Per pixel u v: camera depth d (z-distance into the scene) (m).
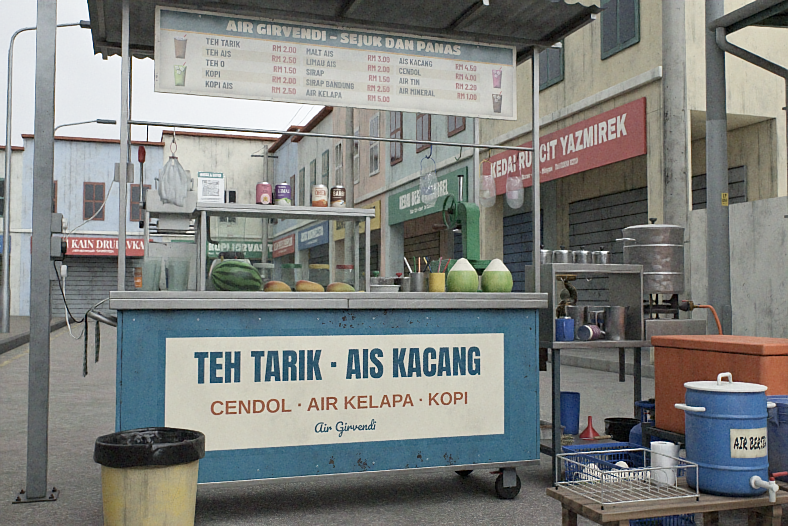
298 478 3.210
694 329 3.972
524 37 3.733
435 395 3.412
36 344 3.591
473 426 3.461
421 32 3.457
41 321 3.601
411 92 3.407
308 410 3.234
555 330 3.824
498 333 3.518
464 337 3.466
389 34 3.386
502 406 3.509
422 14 3.398
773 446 2.741
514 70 3.569
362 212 3.327
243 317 3.167
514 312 3.548
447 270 3.815
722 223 5.692
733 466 2.490
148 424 3.036
